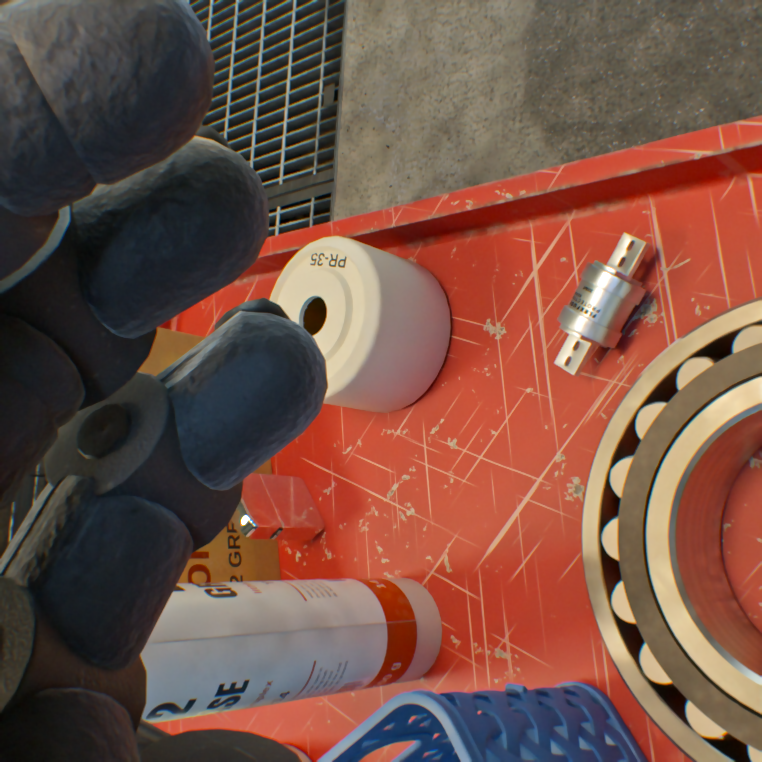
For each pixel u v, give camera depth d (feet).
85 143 0.207
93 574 0.281
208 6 6.823
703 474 1.109
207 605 1.170
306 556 1.727
